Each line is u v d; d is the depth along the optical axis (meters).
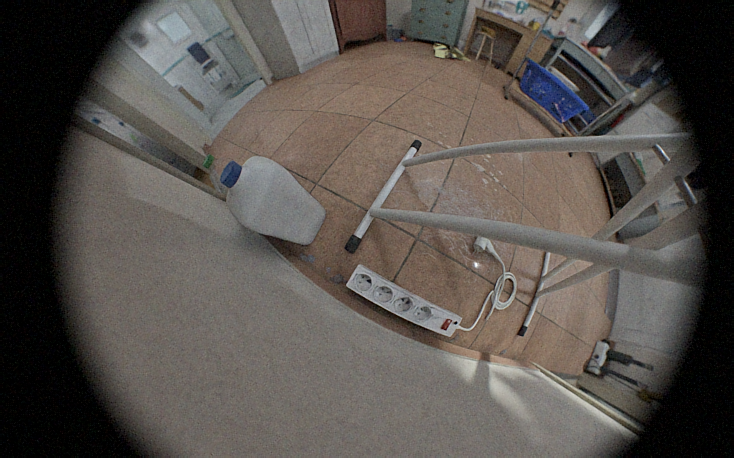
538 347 0.250
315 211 0.345
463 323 0.329
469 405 0.078
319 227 0.395
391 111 0.496
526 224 0.373
